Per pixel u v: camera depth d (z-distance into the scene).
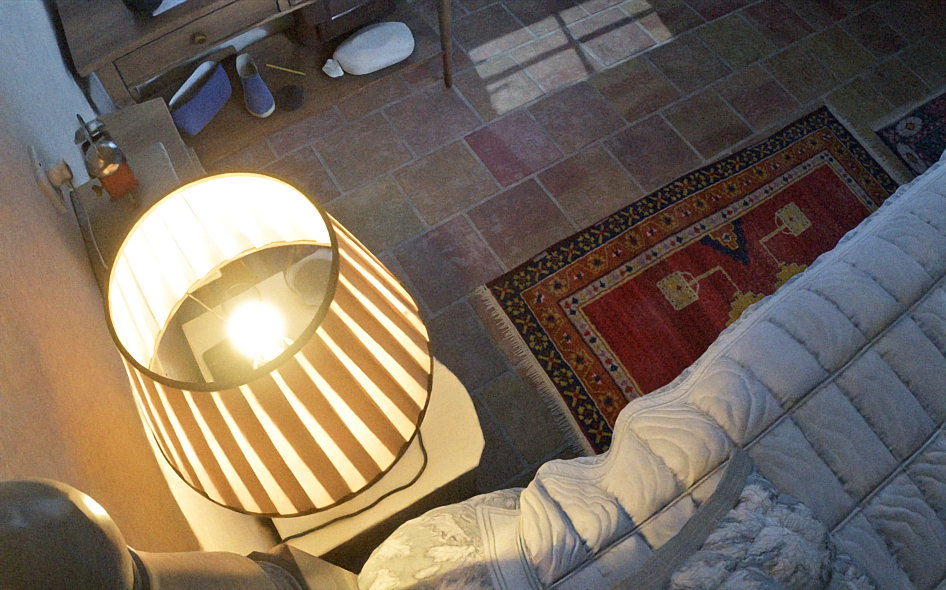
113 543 0.248
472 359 1.947
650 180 2.199
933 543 0.945
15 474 0.438
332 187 2.232
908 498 0.987
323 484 0.725
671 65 2.433
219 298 2.065
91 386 0.708
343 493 0.756
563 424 1.848
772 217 2.112
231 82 2.220
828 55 2.457
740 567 0.748
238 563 0.436
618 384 1.887
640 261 2.058
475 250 2.104
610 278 2.036
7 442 0.451
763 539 0.793
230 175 0.668
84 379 0.697
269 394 0.597
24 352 0.568
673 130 2.292
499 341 1.968
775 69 2.421
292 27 2.329
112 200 1.018
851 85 2.383
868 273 1.225
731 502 0.874
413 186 2.220
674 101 2.353
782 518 0.831
